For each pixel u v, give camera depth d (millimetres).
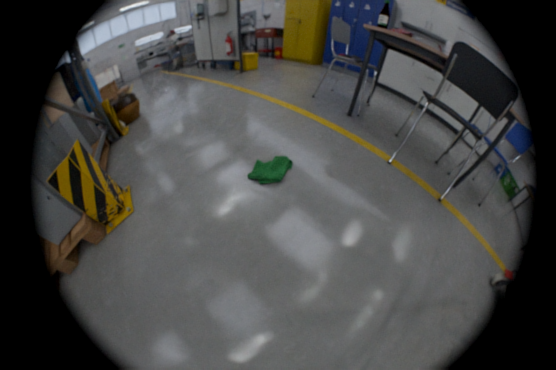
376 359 195
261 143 805
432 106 1585
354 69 2282
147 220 475
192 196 572
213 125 919
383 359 187
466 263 343
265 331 293
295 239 492
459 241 431
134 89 2376
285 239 491
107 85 1712
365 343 247
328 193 619
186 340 229
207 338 252
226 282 383
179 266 390
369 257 446
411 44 450
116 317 180
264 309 340
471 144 1258
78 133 385
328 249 471
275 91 1358
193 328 264
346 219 545
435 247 438
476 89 227
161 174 636
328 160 746
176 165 679
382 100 1591
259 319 318
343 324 304
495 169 1052
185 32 5329
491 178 855
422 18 829
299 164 717
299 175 674
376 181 675
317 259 449
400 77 1730
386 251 456
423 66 1312
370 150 831
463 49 170
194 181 622
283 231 509
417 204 592
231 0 1061
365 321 300
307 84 1599
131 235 417
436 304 272
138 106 1052
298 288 387
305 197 602
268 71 2025
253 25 3195
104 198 363
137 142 816
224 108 1087
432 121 1526
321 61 2914
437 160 816
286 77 1778
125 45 3155
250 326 300
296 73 1998
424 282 350
